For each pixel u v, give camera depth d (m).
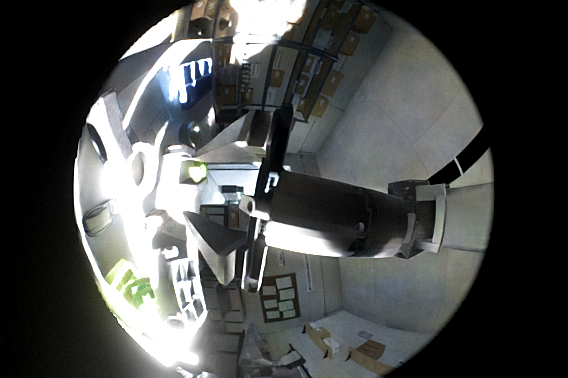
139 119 0.099
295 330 1.288
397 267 0.954
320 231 0.062
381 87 1.017
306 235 0.063
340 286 1.974
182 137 0.305
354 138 1.900
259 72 1.224
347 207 0.062
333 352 0.486
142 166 0.150
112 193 0.058
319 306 1.701
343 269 2.060
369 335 0.578
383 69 0.793
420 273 0.573
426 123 0.570
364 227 0.059
